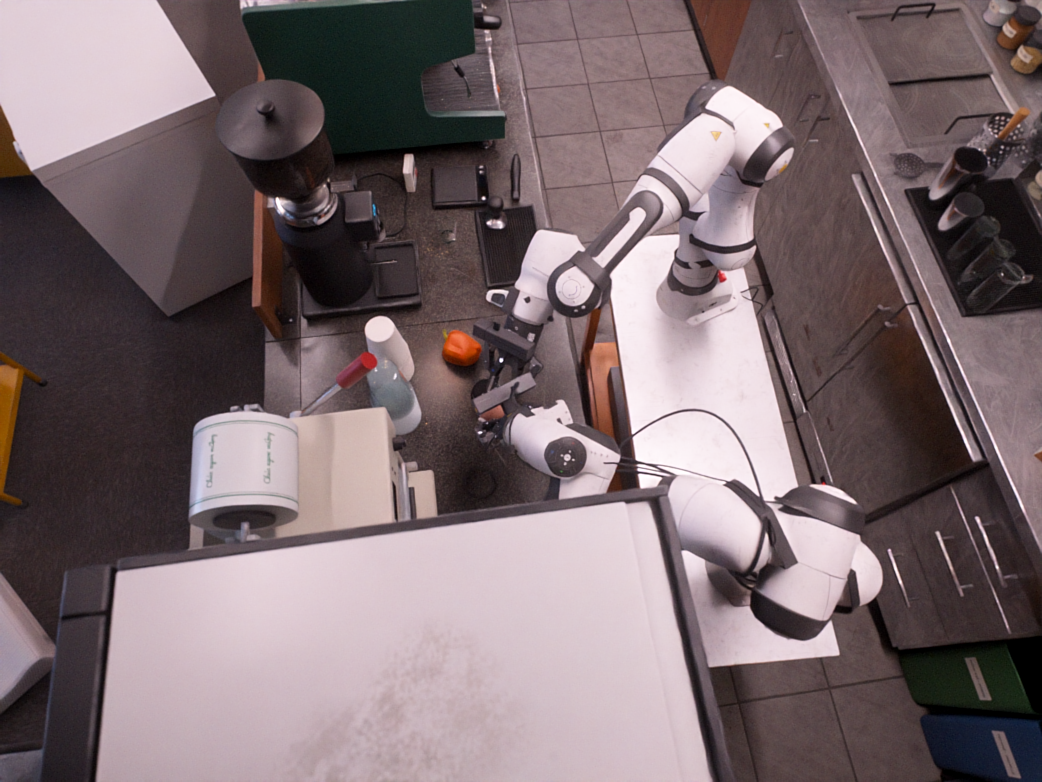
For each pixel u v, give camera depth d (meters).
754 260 2.851
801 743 2.117
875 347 1.959
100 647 0.596
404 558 0.629
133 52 2.099
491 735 0.571
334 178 1.814
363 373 1.004
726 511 0.918
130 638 0.596
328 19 1.424
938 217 1.829
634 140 3.104
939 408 1.717
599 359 2.474
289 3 1.397
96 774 0.564
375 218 1.447
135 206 2.186
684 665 0.608
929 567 1.903
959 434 1.656
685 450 1.674
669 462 1.661
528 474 1.494
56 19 2.149
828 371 2.238
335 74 1.548
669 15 3.446
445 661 0.594
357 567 0.625
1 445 2.291
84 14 2.161
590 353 2.483
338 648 0.596
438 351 1.612
